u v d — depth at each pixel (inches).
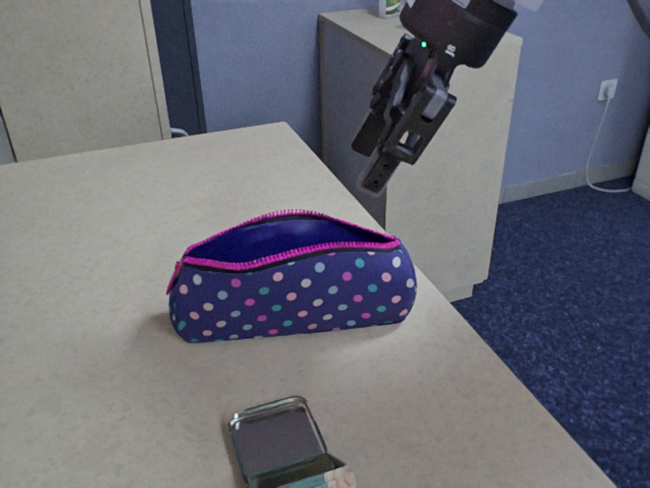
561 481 16.70
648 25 17.42
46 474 17.14
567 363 73.67
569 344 76.49
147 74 48.16
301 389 19.72
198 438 18.12
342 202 30.28
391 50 63.72
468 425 18.38
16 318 22.99
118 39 46.16
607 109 106.19
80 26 44.81
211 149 36.00
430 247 77.23
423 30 17.12
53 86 46.12
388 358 20.87
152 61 47.88
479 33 16.91
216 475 17.03
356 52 71.78
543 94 99.53
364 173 18.96
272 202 30.38
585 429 65.23
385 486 16.65
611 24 97.62
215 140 37.13
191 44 58.75
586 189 111.37
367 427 18.37
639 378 71.40
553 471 16.97
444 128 69.14
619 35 99.28
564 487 16.54
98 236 27.89
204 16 74.78
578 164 110.13
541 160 106.41
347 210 29.59
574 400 68.69
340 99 79.60
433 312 22.92
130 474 17.10
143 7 45.78
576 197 108.86
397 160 18.34
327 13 79.02
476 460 17.32
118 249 26.94
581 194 109.78
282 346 21.46
